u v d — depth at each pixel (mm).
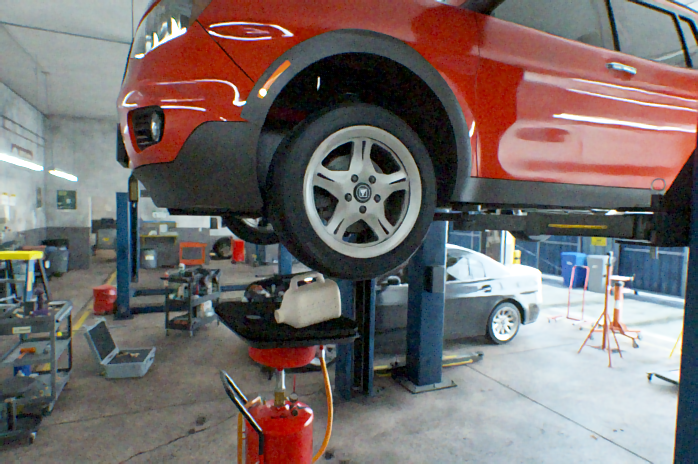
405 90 1690
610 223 1479
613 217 1474
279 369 2185
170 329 6259
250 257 13984
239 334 1890
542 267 12392
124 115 1472
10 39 6314
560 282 11507
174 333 6065
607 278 5307
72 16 5495
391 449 3228
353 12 1416
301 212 1366
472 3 1749
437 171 1736
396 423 3627
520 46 1734
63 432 3363
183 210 1632
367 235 4211
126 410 3749
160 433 3381
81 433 3355
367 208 1493
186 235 13126
